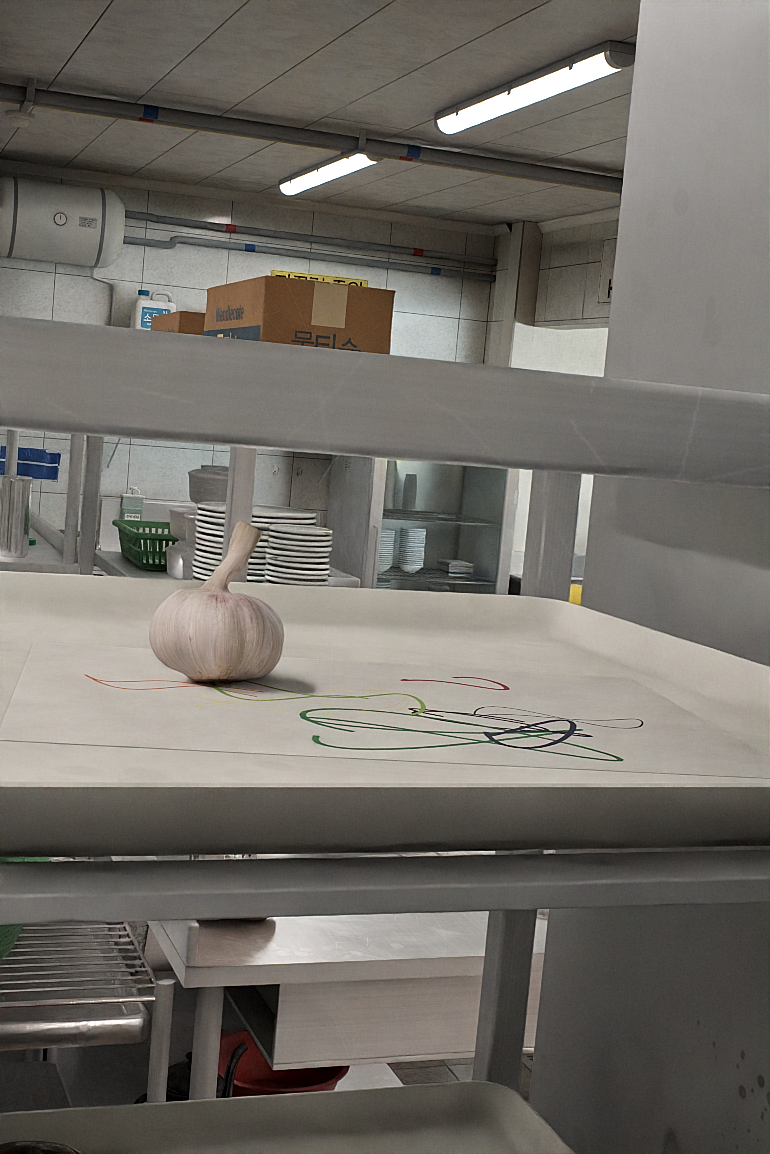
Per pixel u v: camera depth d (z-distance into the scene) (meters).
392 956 2.151
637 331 0.967
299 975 2.099
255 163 6.342
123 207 6.779
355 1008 2.225
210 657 0.638
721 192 0.881
